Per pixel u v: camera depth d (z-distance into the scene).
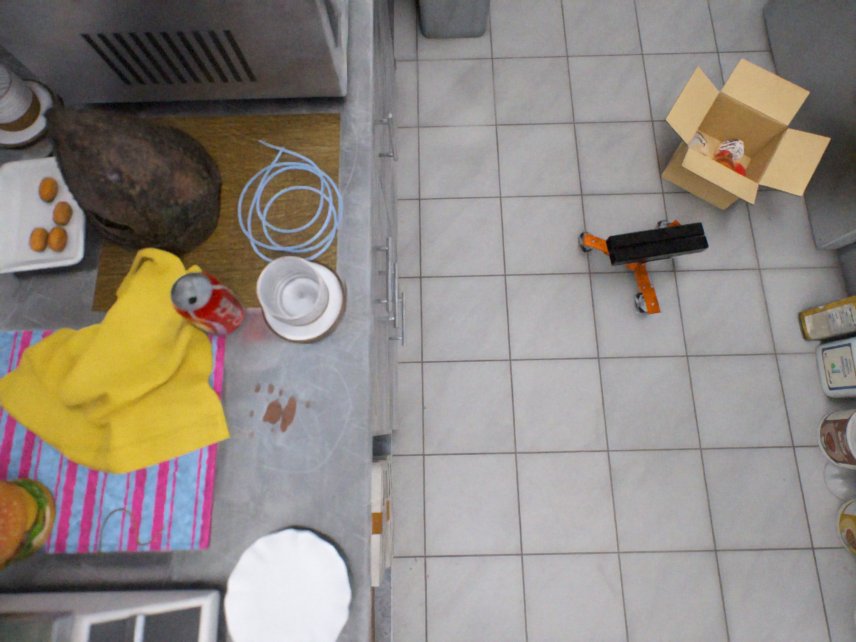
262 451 0.674
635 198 1.735
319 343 0.710
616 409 1.559
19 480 0.642
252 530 0.650
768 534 1.465
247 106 0.807
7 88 0.732
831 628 1.403
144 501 0.656
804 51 1.697
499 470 1.519
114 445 0.652
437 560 1.459
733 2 1.933
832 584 1.431
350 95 0.810
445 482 1.512
